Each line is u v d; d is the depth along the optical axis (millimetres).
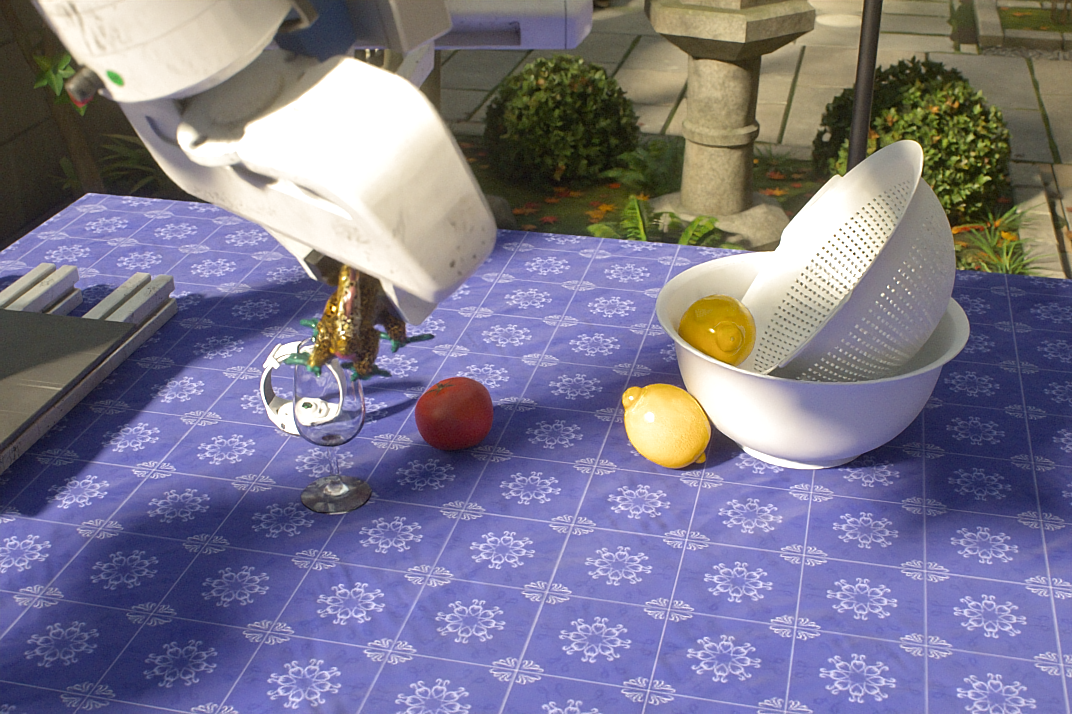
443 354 1305
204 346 1320
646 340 1330
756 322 1191
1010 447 1154
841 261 1198
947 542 1033
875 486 1101
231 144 527
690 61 3226
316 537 1039
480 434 1129
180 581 991
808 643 929
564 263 1494
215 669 906
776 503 1080
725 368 1047
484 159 4035
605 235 3133
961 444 1158
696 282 1191
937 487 1099
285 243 624
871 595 976
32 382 1158
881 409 1049
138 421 1194
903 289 1011
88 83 495
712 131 3244
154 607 964
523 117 3773
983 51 5215
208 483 1106
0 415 1109
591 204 3704
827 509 1072
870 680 896
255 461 1136
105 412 1208
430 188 496
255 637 935
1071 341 1327
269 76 545
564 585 986
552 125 3713
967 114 3497
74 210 1635
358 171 481
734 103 3215
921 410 1209
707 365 1068
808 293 1204
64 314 1375
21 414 1111
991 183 3530
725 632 940
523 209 3668
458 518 1062
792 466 1123
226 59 488
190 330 1351
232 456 1143
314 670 905
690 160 3322
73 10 470
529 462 1134
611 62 5073
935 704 876
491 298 1415
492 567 1006
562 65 3824
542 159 3729
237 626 946
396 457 1141
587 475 1116
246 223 1598
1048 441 1162
